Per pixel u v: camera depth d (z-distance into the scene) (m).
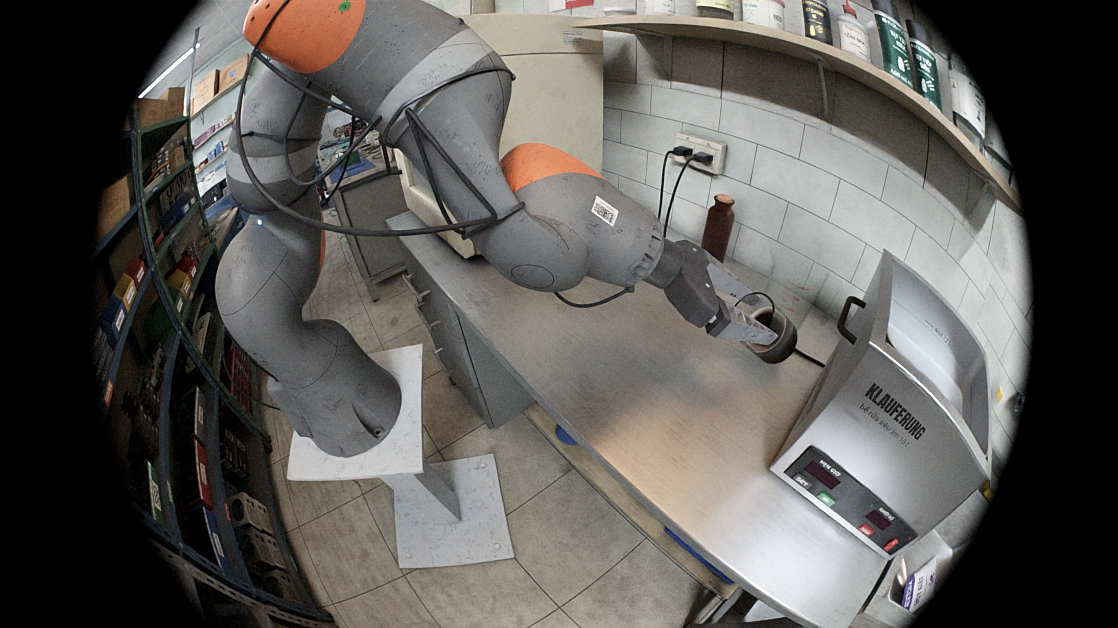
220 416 1.010
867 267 0.503
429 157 0.268
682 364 0.552
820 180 0.523
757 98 0.547
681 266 0.389
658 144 0.811
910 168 0.326
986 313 0.188
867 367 0.227
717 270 0.456
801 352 0.543
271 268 0.348
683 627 0.723
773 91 0.509
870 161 0.405
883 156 0.375
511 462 1.285
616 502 0.989
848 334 0.307
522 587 0.898
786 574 0.264
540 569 0.952
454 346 0.996
